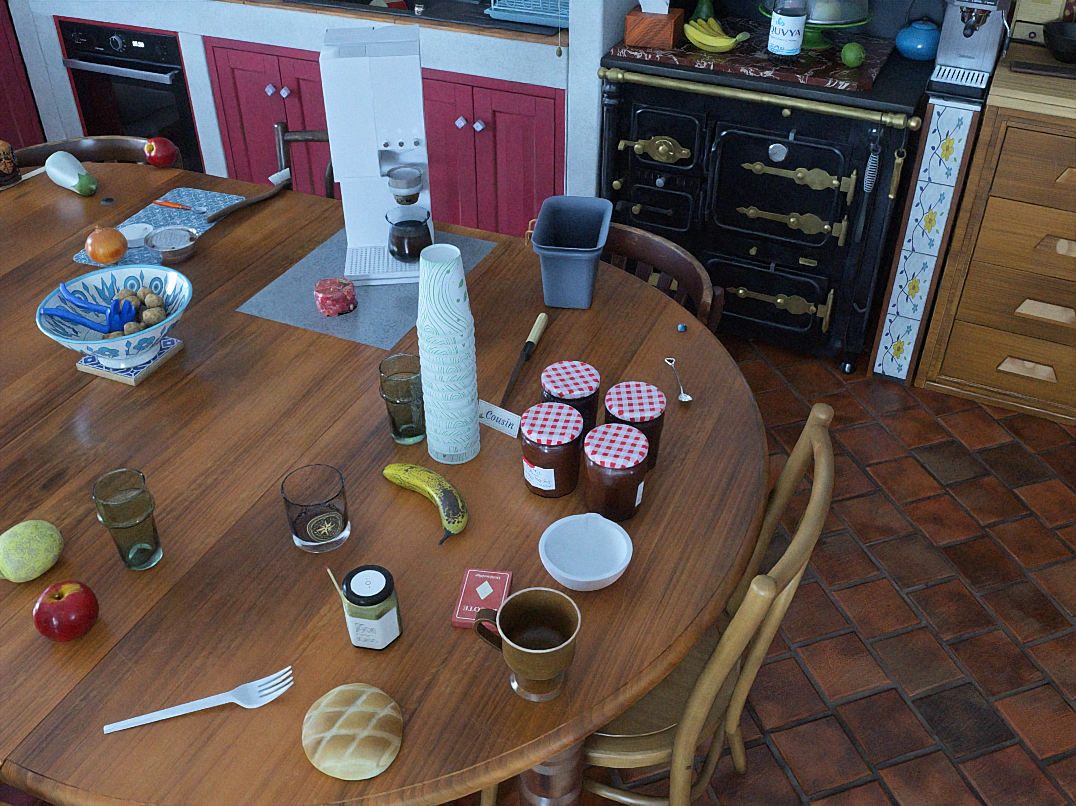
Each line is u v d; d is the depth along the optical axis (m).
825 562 2.361
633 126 2.820
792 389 2.937
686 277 1.964
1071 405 2.756
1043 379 2.718
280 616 1.247
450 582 1.293
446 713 1.130
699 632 1.235
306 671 1.178
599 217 1.904
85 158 2.514
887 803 1.849
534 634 1.166
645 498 1.422
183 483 1.452
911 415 2.824
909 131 2.506
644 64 2.706
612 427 1.368
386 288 1.904
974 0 2.330
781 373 2.997
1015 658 2.122
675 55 2.705
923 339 3.145
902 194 2.825
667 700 1.499
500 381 1.656
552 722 1.119
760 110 2.652
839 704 2.040
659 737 1.447
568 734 1.114
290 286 1.913
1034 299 2.638
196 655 1.196
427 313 1.339
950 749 1.943
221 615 1.248
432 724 1.118
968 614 2.225
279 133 2.262
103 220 2.157
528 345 1.706
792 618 2.223
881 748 1.949
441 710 1.133
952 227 2.907
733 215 2.831
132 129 4.011
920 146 2.541
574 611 1.121
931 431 2.765
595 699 1.144
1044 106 2.338
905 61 2.740
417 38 1.758
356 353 1.726
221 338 1.767
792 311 2.908
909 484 2.585
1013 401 2.829
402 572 1.308
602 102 2.811
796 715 2.015
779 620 1.286
